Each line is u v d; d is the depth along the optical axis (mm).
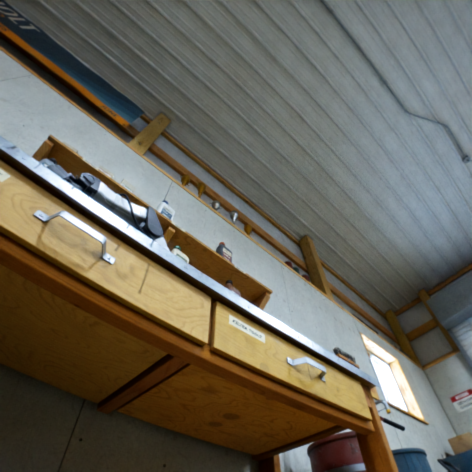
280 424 864
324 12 2558
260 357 663
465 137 3238
